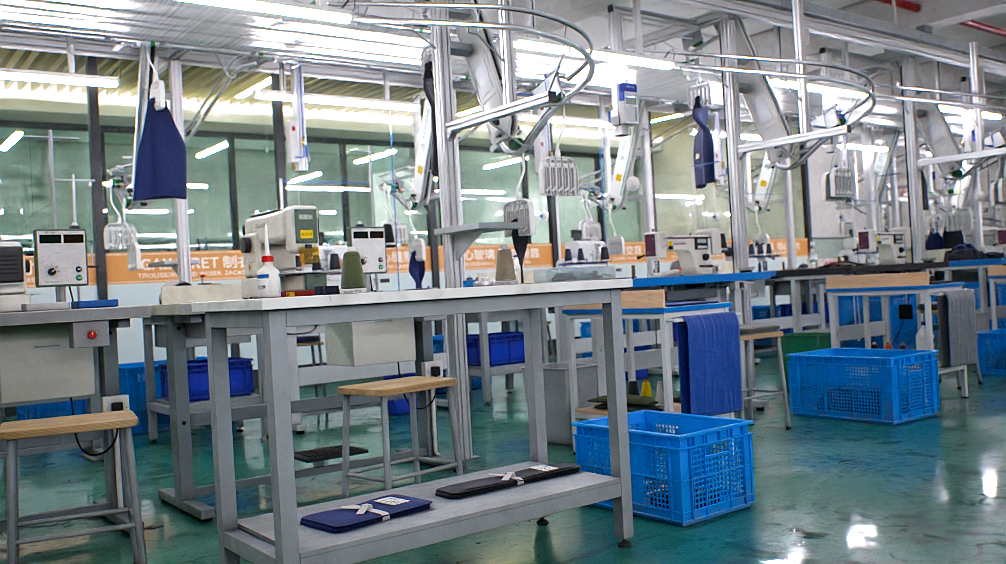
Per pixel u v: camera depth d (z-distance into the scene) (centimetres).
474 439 458.7
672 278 458.6
